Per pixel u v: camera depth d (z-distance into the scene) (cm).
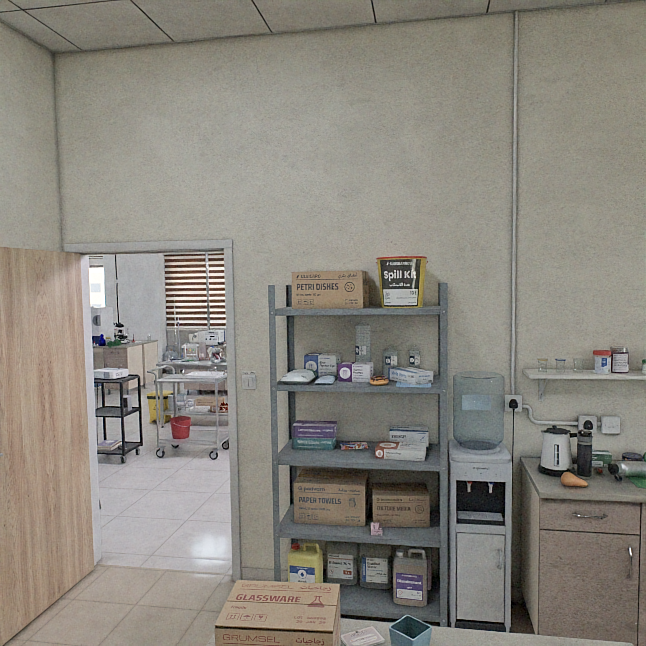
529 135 312.3
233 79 337.5
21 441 310.1
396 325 332.0
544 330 318.4
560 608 276.5
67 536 348.8
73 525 354.6
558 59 307.1
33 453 319.4
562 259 314.1
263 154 337.8
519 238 317.1
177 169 347.3
